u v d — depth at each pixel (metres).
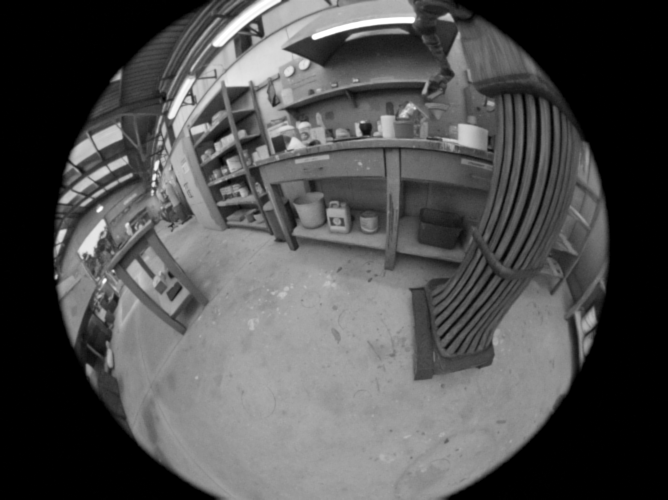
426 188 1.143
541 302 0.441
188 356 0.720
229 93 0.919
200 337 0.870
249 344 0.840
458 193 1.017
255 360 0.751
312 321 0.940
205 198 1.919
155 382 0.415
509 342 0.438
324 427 0.426
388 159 0.670
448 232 0.860
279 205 1.241
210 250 1.920
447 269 1.030
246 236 1.992
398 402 0.475
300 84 0.887
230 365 0.713
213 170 1.772
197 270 1.594
